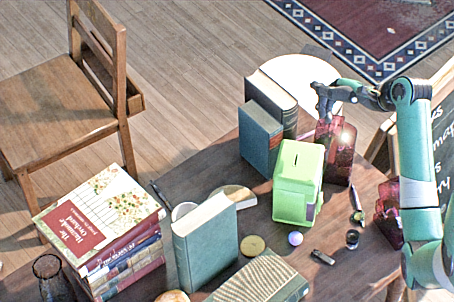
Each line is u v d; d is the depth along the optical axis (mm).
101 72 3038
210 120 3472
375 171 2327
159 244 2087
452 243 1263
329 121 2070
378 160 2656
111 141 3419
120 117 2885
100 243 1960
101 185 2065
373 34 3748
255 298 2034
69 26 2979
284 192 2124
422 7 3847
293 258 2162
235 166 2353
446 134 2544
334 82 2033
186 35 3790
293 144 2151
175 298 2063
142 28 3828
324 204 2263
